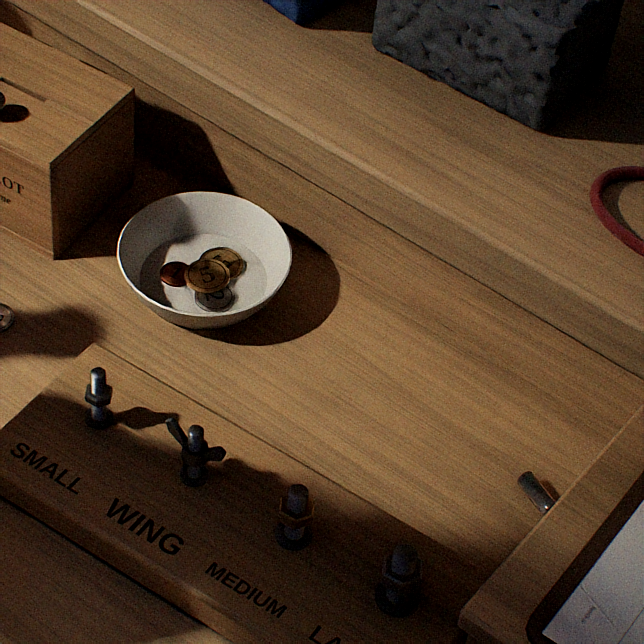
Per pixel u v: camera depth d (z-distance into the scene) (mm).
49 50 1085
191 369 1028
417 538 932
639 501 771
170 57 665
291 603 899
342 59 669
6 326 1036
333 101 653
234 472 951
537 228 617
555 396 1035
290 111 647
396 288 1073
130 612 917
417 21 650
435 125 648
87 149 1051
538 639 721
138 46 673
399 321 1065
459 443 1007
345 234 1074
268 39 673
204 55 664
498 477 993
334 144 637
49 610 914
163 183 1127
